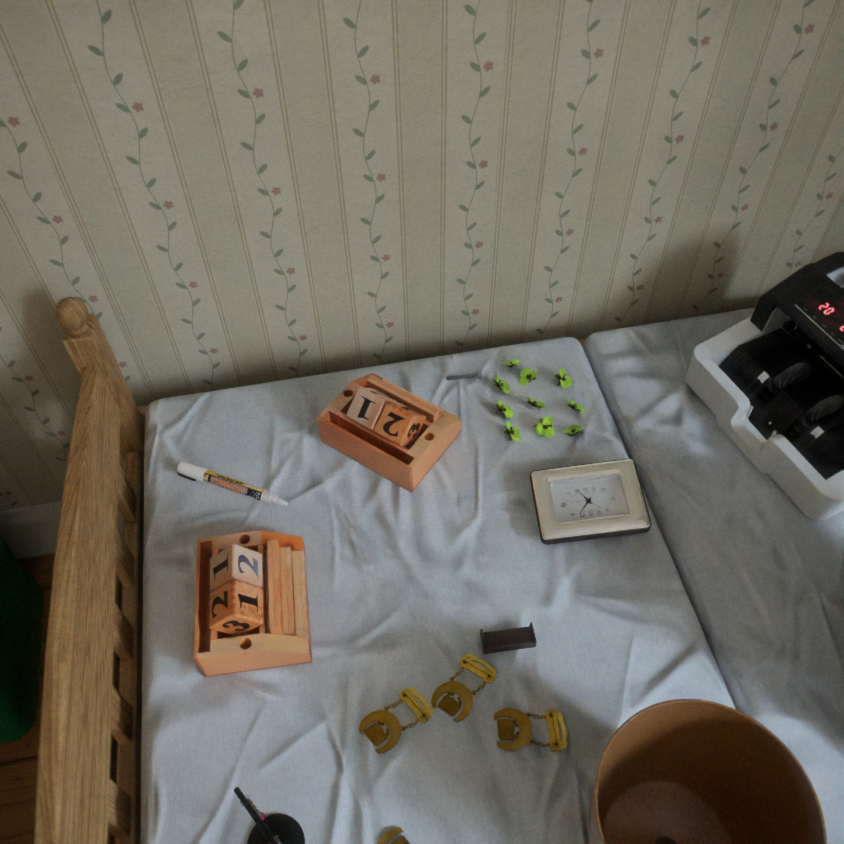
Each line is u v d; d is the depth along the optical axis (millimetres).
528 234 1176
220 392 1199
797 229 1273
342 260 1148
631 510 1023
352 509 1076
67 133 929
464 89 980
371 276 1181
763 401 1129
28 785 1298
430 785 870
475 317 1288
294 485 1101
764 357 1138
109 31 852
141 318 1160
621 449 1131
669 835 833
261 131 972
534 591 1003
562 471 1069
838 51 1039
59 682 789
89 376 1075
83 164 962
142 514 1194
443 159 1051
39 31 839
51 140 931
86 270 1079
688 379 1186
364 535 1053
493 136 1039
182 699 928
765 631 968
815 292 1090
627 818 843
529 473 1107
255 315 1197
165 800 864
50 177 966
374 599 1000
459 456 1124
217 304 1167
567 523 1024
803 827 722
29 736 1343
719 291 1351
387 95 967
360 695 929
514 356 1233
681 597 997
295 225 1087
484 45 942
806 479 1031
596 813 699
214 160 990
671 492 1085
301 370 1306
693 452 1124
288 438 1146
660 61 1001
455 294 1241
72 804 759
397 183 1066
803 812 723
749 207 1218
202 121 948
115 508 1059
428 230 1136
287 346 1259
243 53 896
